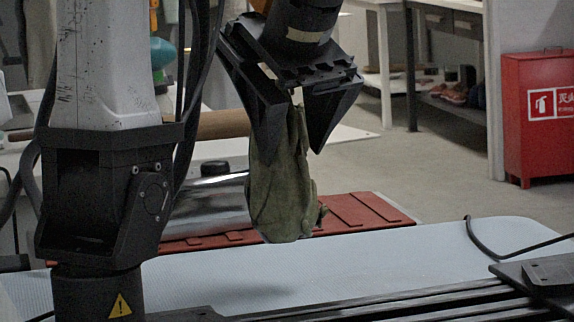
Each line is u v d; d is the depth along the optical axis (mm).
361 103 8236
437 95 6932
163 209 900
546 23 5733
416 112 7122
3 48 4160
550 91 5556
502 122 5768
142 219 882
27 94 3081
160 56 2241
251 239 1449
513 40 5712
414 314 1026
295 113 1206
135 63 892
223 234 1479
